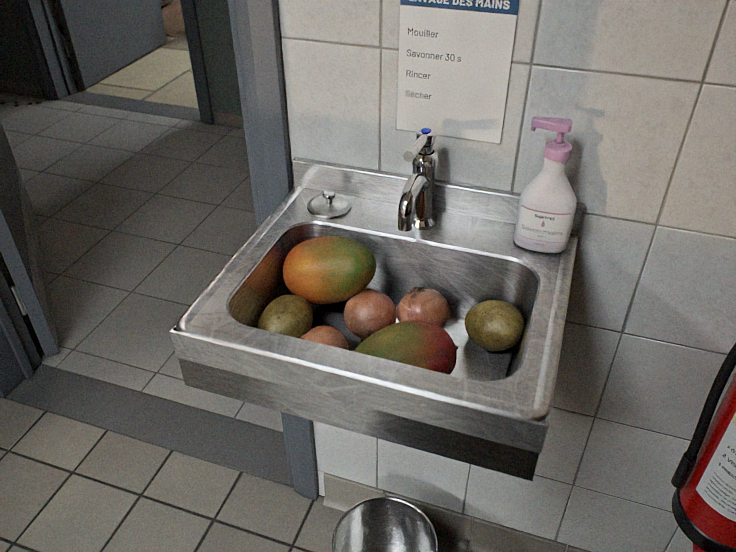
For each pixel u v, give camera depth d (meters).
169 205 2.701
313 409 0.778
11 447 1.725
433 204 0.983
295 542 1.505
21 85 3.615
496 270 0.908
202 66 3.141
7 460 1.691
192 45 3.093
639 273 0.952
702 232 0.884
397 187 0.986
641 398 1.087
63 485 1.630
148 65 4.033
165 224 2.585
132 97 3.625
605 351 1.055
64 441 1.738
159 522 1.547
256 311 0.900
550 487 1.297
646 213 0.894
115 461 1.686
